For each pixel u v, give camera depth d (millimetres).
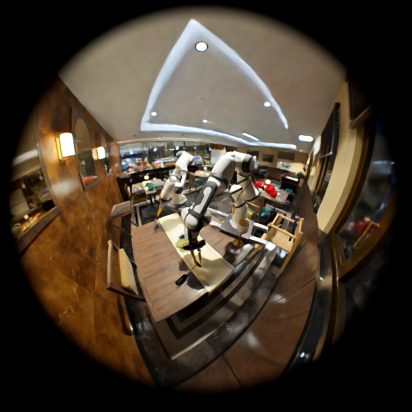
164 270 538
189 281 484
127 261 583
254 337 268
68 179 420
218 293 880
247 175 598
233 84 905
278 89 606
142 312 583
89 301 227
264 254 1329
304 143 2483
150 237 804
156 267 550
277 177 6435
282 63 252
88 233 595
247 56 301
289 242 939
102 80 295
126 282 387
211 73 712
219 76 762
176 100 1385
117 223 1612
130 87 572
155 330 443
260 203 1470
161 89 965
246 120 2377
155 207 2726
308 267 410
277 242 978
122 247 1372
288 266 847
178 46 291
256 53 248
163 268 551
